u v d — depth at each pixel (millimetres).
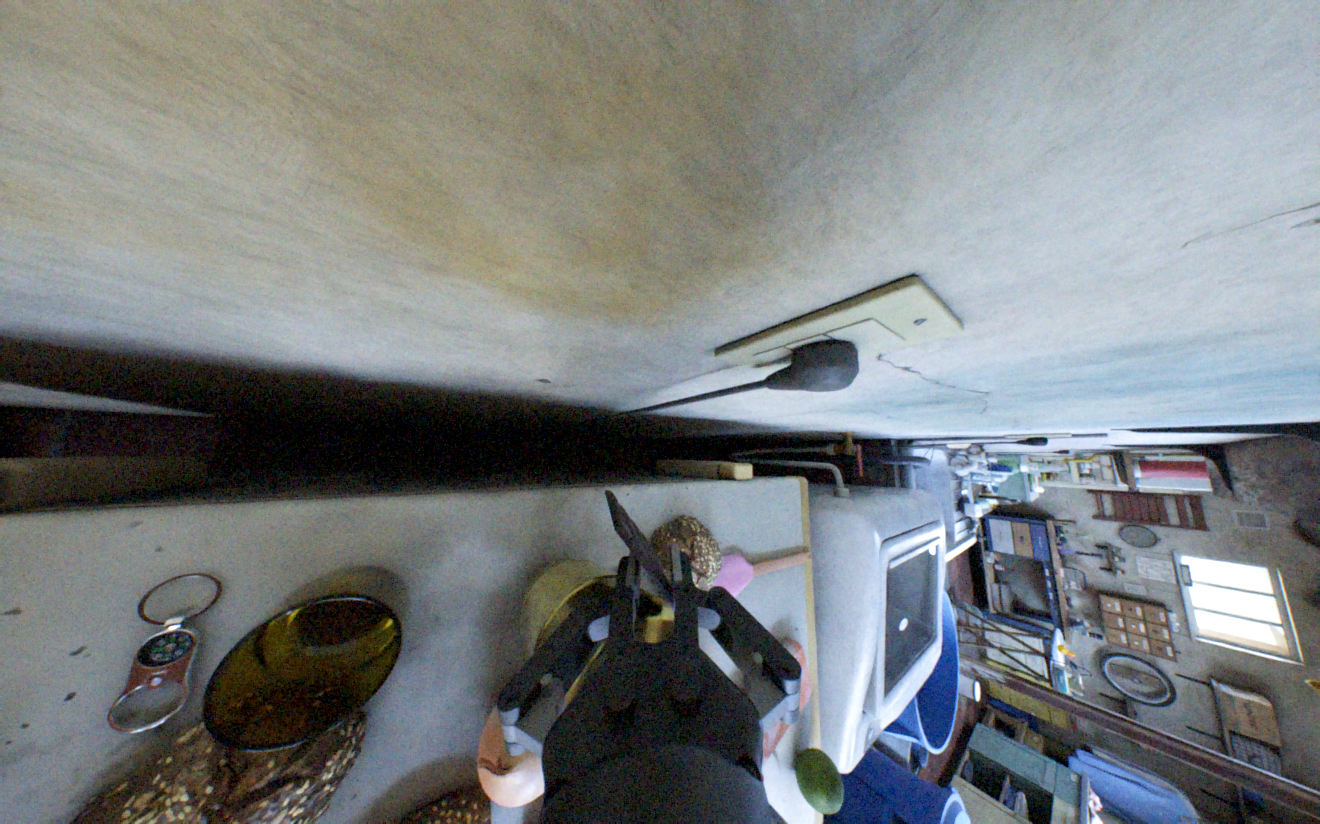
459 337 200
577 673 156
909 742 2206
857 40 55
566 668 148
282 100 66
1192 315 154
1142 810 3089
